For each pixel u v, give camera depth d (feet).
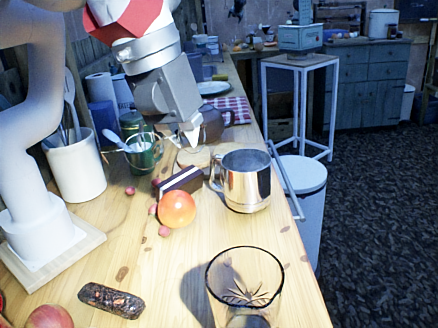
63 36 1.653
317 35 6.855
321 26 6.843
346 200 6.928
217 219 2.206
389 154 8.547
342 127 9.768
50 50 1.653
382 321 4.263
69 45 2.593
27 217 1.800
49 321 1.308
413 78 10.687
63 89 1.851
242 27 9.875
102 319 1.547
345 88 9.165
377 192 7.054
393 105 9.426
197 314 1.536
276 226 2.076
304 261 1.776
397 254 5.346
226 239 2.015
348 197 7.009
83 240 2.040
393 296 4.588
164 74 1.080
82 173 2.455
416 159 8.152
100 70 4.248
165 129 1.306
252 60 8.430
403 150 8.666
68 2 1.063
